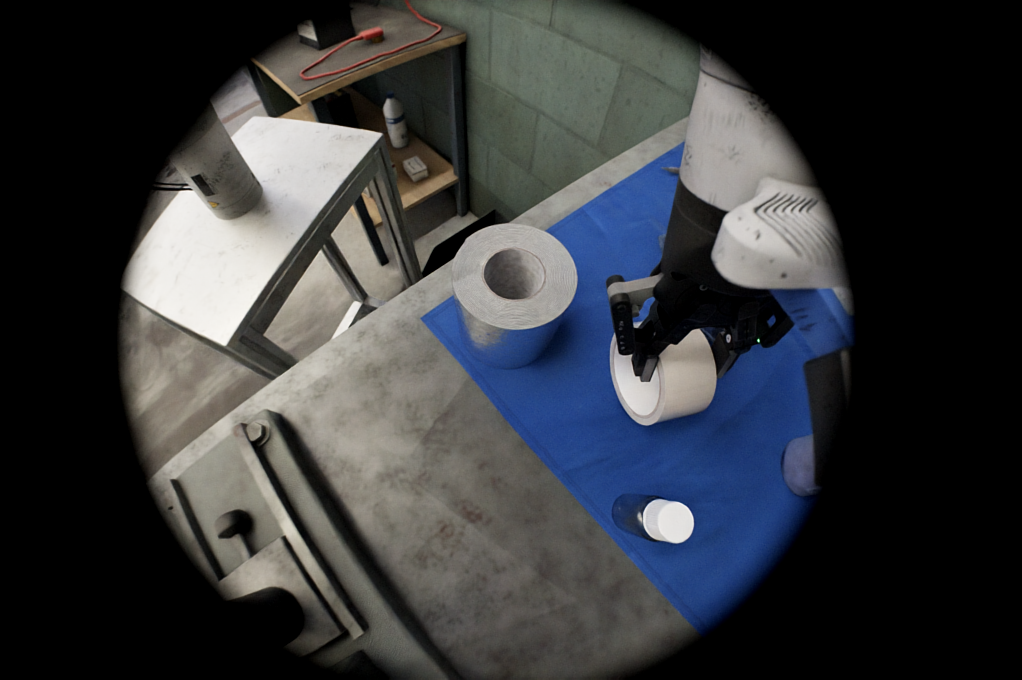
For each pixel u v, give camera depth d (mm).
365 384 331
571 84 750
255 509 255
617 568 266
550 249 276
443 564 267
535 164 1046
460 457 304
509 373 336
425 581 261
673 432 313
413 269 878
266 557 225
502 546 274
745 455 303
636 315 199
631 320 203
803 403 325
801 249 84
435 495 290
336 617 217
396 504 286
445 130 1324
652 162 475
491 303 255
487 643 242
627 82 641
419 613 251
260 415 288
